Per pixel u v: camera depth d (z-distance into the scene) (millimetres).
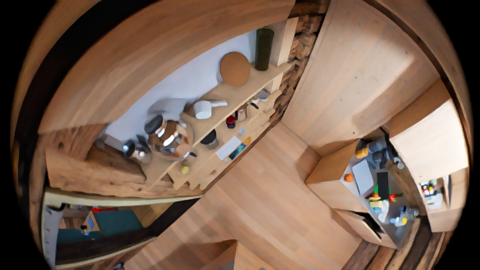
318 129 1639
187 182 1064
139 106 427
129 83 232
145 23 162
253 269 977
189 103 650
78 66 101
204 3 211
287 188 1847
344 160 1180
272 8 349
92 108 180
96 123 208
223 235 1614
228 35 346
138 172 499
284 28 512
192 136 573
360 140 1133
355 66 733
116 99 227
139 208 1716
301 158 2006
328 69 961
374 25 376
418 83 323
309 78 1204
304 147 2071
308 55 1034
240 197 1821
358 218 965
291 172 1933
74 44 89
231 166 1896
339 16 528
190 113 646
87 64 118
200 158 855
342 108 1124
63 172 147
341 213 1343
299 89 1423
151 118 428
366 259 944
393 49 374
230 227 1660
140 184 518
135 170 484
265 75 733
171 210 1734
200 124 621
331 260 1322
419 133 358
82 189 230
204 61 525
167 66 286
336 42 716
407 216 706
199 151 872
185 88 559
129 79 226
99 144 329
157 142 432
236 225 1671
